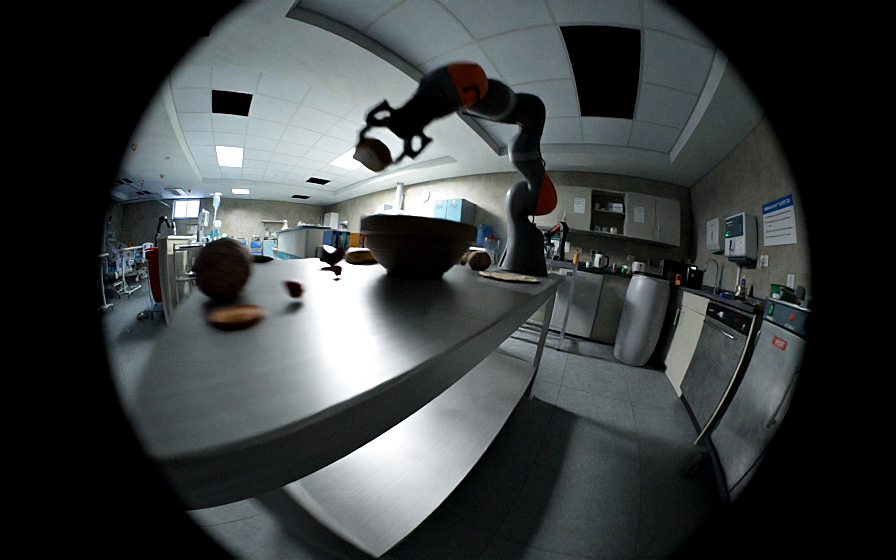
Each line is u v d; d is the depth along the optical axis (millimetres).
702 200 1261
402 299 266
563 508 417
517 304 299
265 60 463
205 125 782
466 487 577
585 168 2390
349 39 617
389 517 287
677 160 1210
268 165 2787
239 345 89
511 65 1025
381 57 874
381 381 98
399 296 279
